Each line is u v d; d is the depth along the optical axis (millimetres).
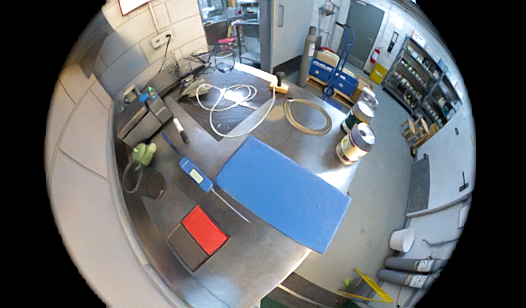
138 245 148
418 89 1272
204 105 409
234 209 255
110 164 220
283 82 458
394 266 473
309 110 388
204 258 209
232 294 170
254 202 266
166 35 430
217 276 192
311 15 1132
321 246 215
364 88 1323
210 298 147
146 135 335
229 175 292
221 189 284
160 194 265
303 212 252
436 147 654
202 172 288
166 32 421
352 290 592
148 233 190
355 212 1008
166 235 228
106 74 277
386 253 711
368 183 1128
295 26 1159
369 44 1681
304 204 260
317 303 592
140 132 308
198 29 590
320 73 1617
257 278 193
